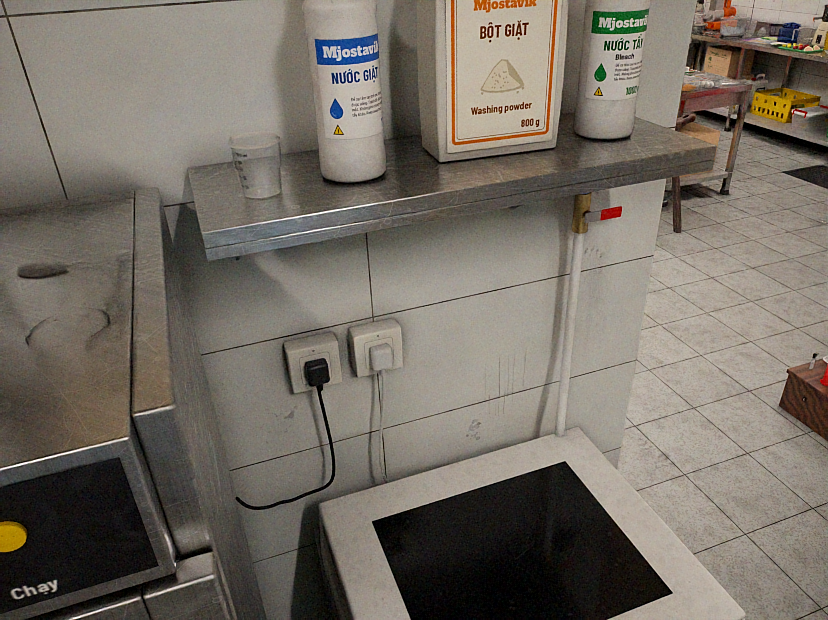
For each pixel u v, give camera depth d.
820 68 5.903
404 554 1.040
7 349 0.520
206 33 0.810
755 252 4.005
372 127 0.769
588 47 0.865
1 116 0.776
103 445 0.419
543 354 1.282
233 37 0.823
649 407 2.778
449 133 0.827
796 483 2.378
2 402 0.460
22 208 0.793
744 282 3.685
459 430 1.301
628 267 1.250
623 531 1.064
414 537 1.068
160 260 0.650
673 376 2.958
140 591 0.488
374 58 0.738
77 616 0.472
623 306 1.296
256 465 1.163
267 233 0.709
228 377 1.056
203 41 0.813
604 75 0.864
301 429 1.159
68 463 0.416
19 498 0.415
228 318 1.006
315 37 0.715
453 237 1.079
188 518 0.500
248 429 1.118
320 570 1.354
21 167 0.809
